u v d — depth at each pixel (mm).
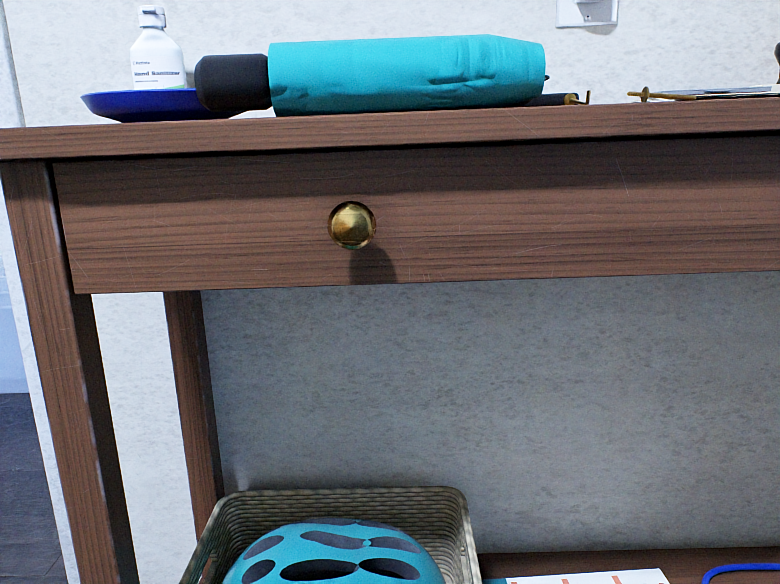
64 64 736
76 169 451
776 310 804
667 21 716
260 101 428
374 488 815
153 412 853
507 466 868
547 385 835
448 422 851
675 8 712
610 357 824
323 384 839
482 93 422
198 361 773
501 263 466
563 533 895
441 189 452
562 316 810
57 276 468
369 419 852
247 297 808
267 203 456
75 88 743
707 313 806
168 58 664
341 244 434
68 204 458
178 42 728
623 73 731
